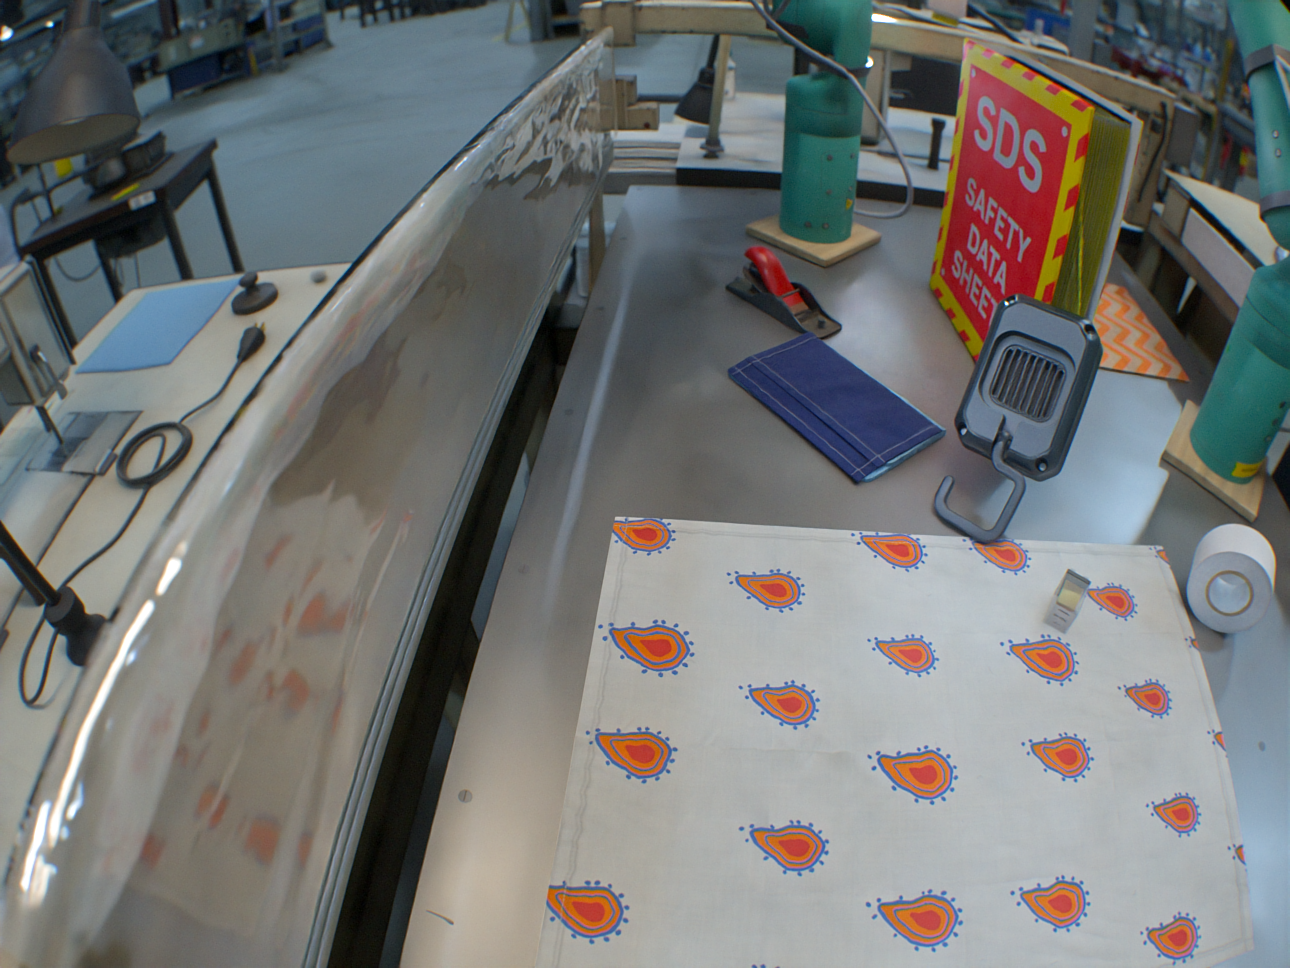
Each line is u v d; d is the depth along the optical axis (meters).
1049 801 0.366
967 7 0.857
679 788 0.396
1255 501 0.513
